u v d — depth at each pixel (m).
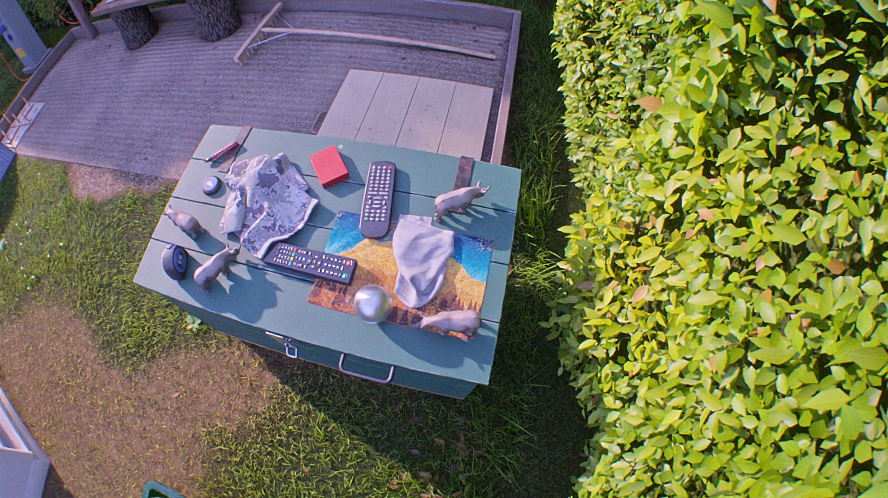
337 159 0.929
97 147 1.754
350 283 0.805
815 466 0.188
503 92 1.653
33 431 1.074
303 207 0.890
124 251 1.472
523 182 1.534
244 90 1.859
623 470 0.683
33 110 2.001
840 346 0.234
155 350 1.291
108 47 2.239
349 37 2.018
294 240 0.862
